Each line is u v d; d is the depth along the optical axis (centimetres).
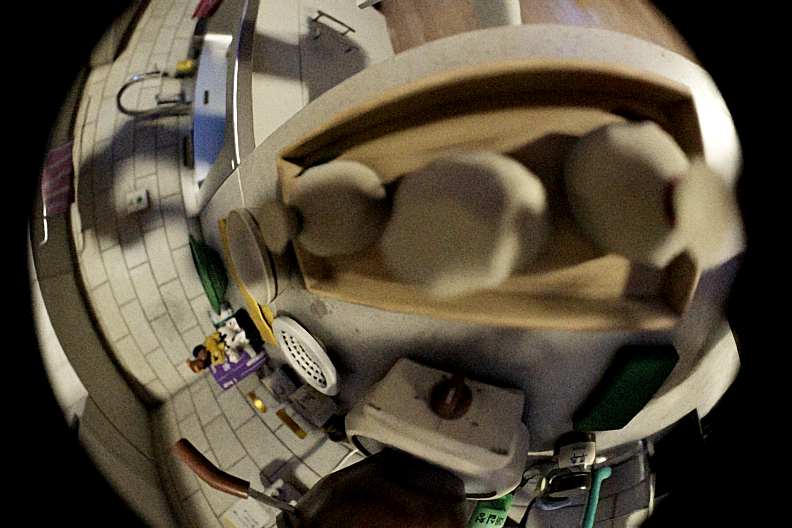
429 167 8.4
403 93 8.2
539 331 11.3
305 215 10.4
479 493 11.3
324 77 40.5
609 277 7.5
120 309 27.0
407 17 62.8
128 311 30.1
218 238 42.9
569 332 10.1
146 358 33.1
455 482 10.3
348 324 21.7
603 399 7.7
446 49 8.2
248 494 6.0
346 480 10.0
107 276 23.1
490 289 11.8
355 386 27.2
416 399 13.1
